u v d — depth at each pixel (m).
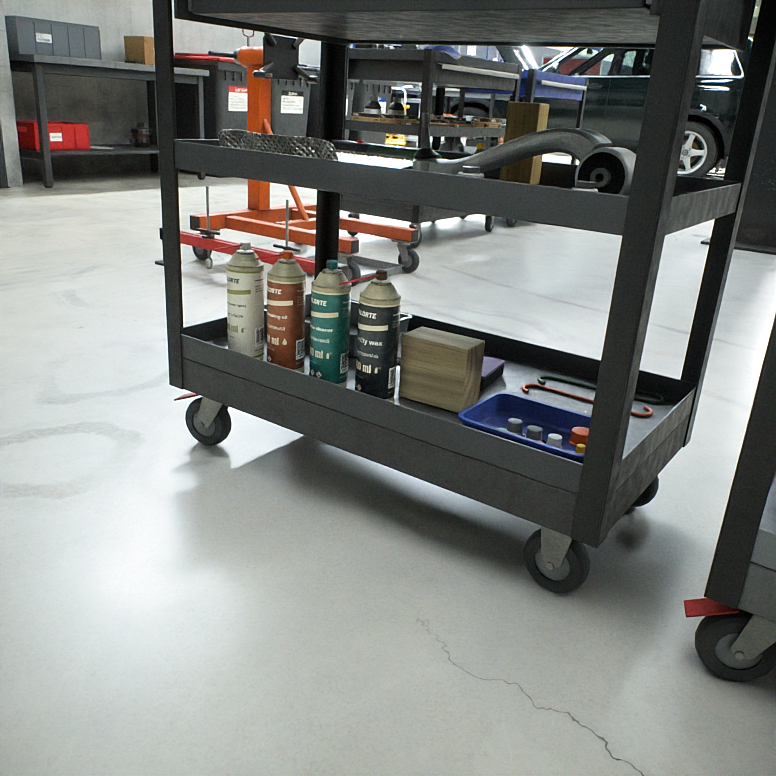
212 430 1.472
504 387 1.337
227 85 5.871
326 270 1.225
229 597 1.052
